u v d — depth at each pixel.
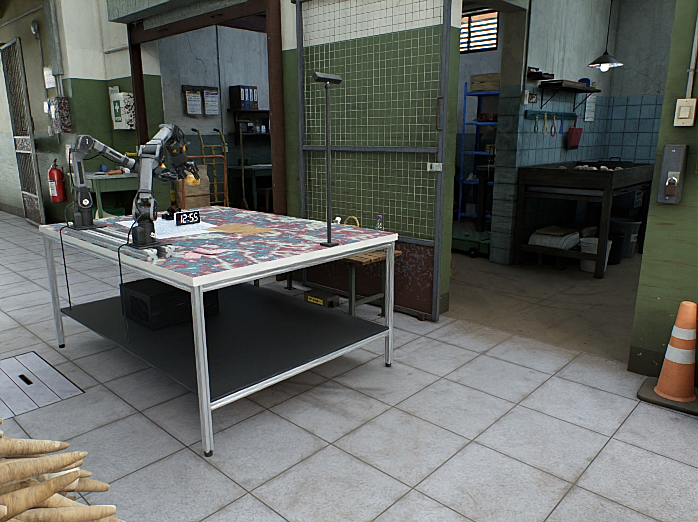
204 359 1.928
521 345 3.061
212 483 1.861
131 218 3.134
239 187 7.701
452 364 2.813
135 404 2.410
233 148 7.569
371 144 3.620
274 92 4.069
